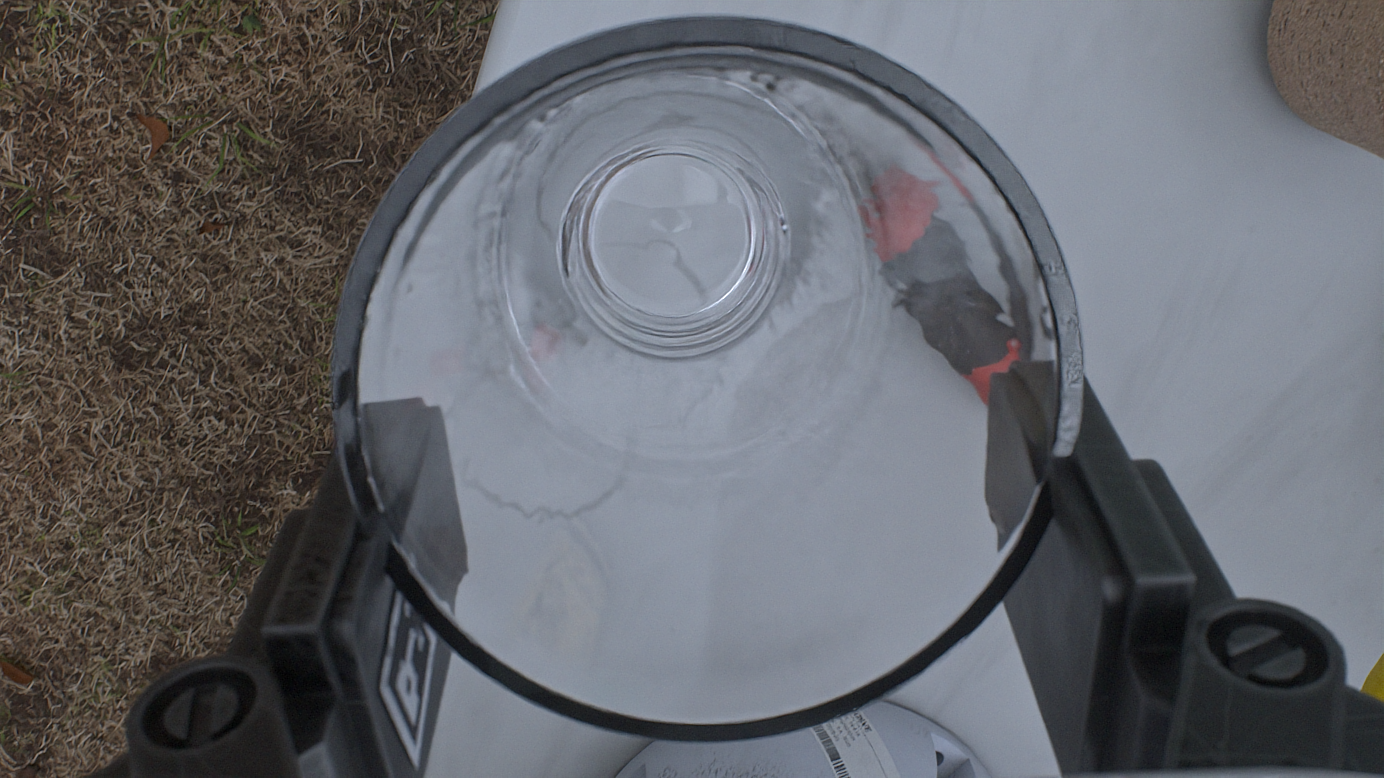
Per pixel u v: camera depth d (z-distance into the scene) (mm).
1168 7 422
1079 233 453
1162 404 484
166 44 1117
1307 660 101
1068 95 432
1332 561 520
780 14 415
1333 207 455
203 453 1283
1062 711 123
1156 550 107
